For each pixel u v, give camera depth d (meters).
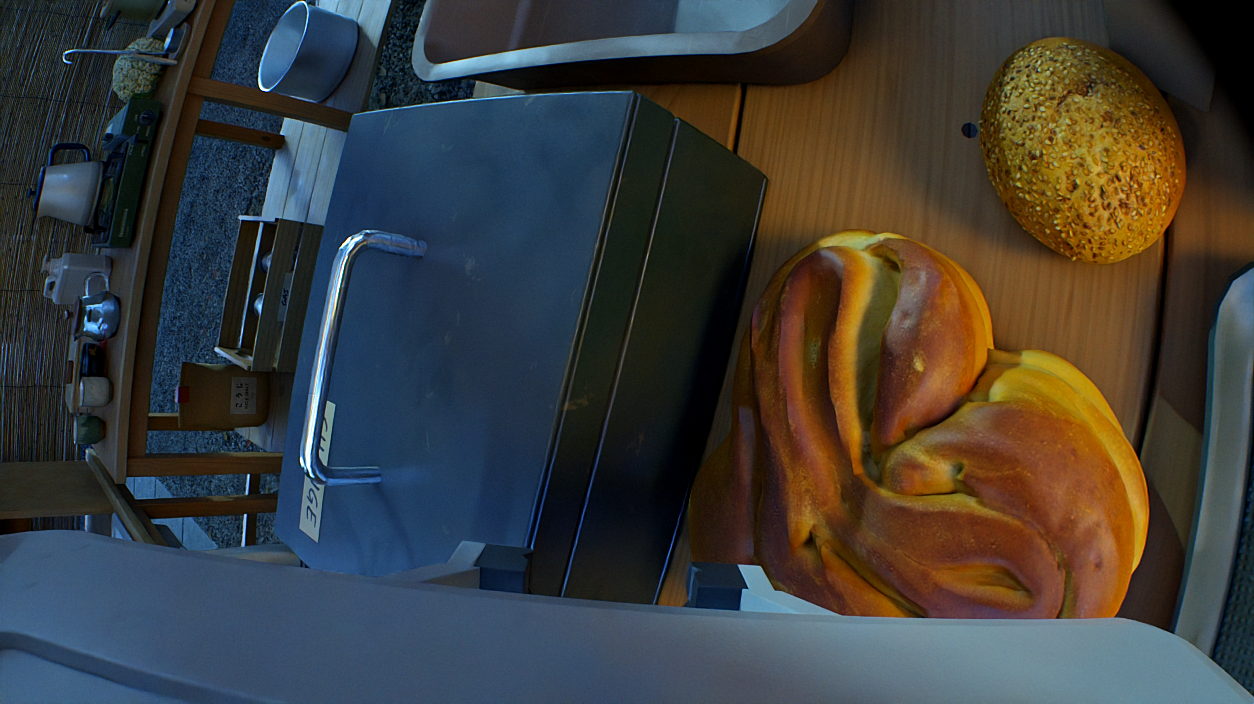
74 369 1.523
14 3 1.128
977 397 0.164
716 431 0.263
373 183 0.266
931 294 0.164
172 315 3.322
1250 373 0.122
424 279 0.242
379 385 0.262
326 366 0.230
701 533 0.226
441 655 0.076
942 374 0.164
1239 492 0.127
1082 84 0.130
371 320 0.265
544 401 0.205
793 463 0.193
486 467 0.222
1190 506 0.143
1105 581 0.135
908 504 0.167
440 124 0.237
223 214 2.822
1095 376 0.166
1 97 1.236
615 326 0.207
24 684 0.059
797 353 0.200
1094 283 0.163
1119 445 0.141
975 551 0.154
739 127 0.253
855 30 0.208
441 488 0.238
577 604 0.092
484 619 0.085
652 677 0.074
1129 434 0.158
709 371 0.251
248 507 1.754
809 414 0.194
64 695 0.059
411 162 0.248
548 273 0.203
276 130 2.468
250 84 2.742
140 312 1.331
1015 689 0.068
